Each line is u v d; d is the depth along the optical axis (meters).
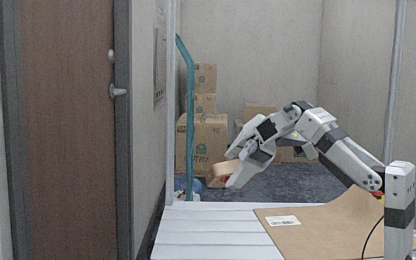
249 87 4.323
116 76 1.567
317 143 0.490
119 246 1.691
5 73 0.620
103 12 1.392
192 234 0.826
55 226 0.994
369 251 0.759
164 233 0.827
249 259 0.730
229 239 0.807
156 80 2.375
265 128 0.530
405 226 0.431
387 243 0.445
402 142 2.389
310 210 0.965
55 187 0.991
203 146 3.168
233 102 4.349
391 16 2.568
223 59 4.268
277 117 0.517
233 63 4.276
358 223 0.870
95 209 1.352
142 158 2.005
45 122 0.921
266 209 0.966
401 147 2.400
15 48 0.647
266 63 4.281
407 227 0.444
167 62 0.940
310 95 4.346
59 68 0.999
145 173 2.111
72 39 1.087
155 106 2.413
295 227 0.864
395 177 0.438
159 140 2.677
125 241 1.688
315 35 4.236
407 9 2.354
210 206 0.986
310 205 1.008
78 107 1.154
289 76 4.308
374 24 2.841
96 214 1.366
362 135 3.028
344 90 3.462
